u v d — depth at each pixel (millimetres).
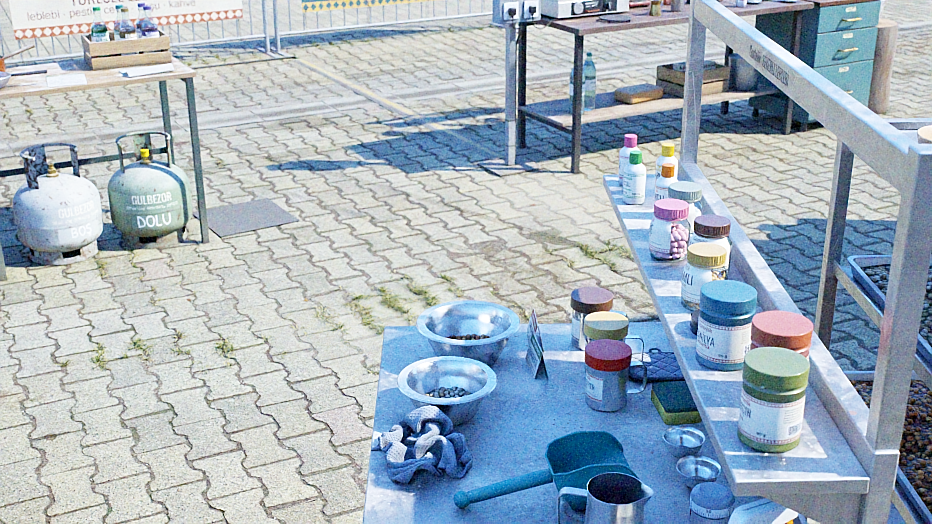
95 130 6896
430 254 4932
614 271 4750
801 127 6746
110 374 3904
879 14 6981
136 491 3231
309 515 3119
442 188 5795
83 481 3280
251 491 3228
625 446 1812
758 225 5248
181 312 4379
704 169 6061
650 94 6420
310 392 3774
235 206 5524
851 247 4982
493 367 2070
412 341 2173
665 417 1869
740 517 1260
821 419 1275
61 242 4770
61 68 4868
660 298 1592
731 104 7392
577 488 1518
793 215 5380
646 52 8960
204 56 8913
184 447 3452
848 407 1240
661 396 1899
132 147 6529
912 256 1075
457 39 9500
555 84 7938
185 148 6500
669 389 1922
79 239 4808
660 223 1703
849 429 1223
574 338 2137
